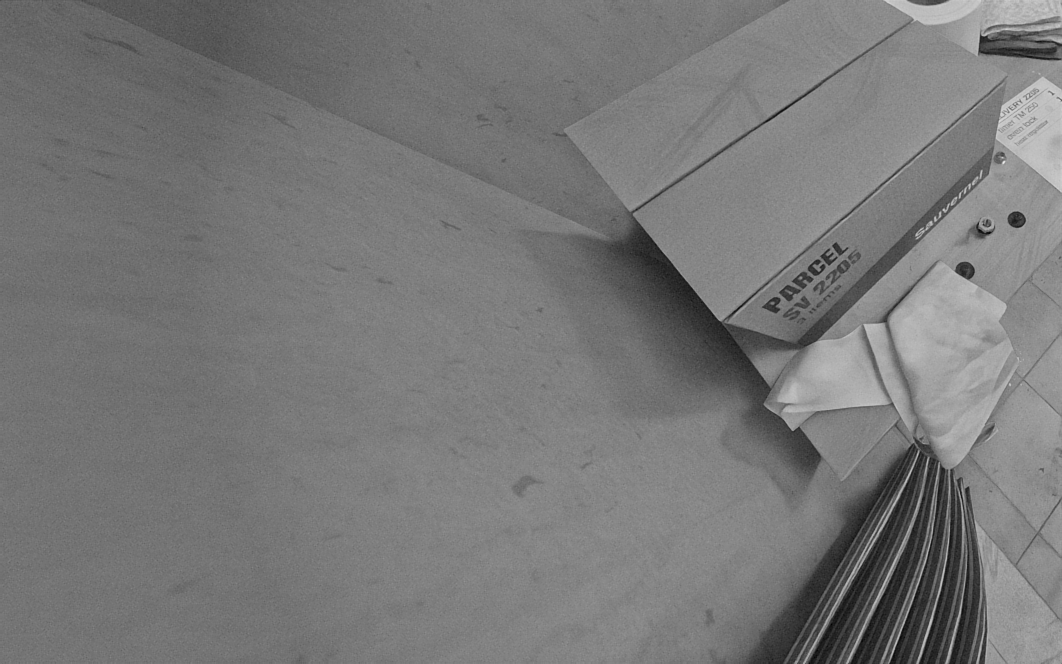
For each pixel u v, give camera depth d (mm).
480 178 351
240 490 118
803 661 153
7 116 139
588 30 338
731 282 231
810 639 167
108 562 94
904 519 375
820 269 277
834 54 323
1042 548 967
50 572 88
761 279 231
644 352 353
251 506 117
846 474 320
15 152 133
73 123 152
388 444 155
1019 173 459
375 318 187
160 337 128
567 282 339
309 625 110
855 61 325
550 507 186
